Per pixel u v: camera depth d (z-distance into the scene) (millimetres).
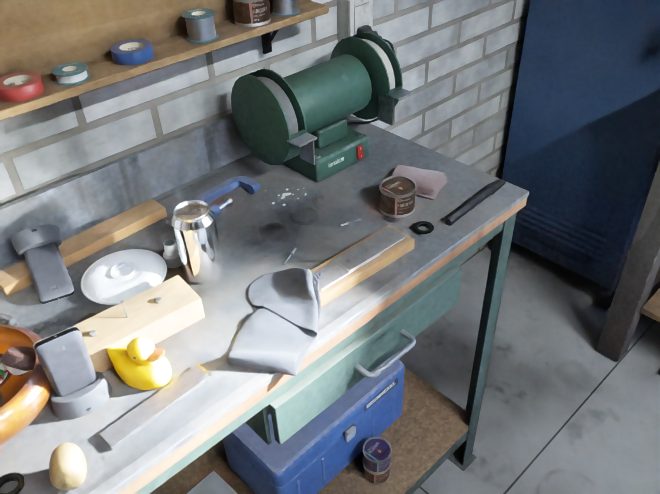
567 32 1786
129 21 1017
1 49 901
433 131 1827
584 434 1752
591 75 1790
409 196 1090
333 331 893
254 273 1001
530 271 2322
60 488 687
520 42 1957
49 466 689
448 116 1849
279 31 1266
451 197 1159
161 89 1133
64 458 684
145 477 737
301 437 1335
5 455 745
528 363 1966
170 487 1469
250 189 1183
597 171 1914
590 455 1699
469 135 1983
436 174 1189
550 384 1897
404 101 1665
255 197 1181
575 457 1695
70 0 939
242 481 1475
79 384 784
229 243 1068
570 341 2035
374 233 1044
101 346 828
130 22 1019
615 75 1739
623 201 1894
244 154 1308
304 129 1099
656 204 1621
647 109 1716
